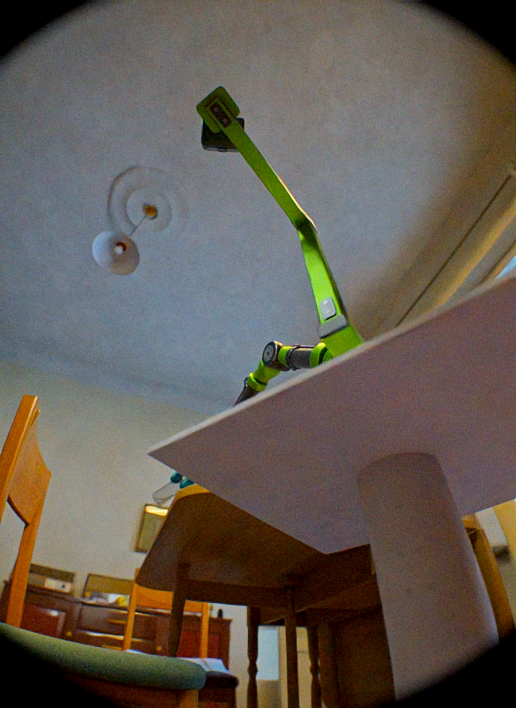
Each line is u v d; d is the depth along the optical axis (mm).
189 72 2065
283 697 1824
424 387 356
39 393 3449
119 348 3654
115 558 2622
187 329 3479
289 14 1836
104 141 2338
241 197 2623
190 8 1807
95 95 2133
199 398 4135
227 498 525
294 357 817
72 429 3311
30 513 775
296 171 2492
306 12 1825
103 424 3486
